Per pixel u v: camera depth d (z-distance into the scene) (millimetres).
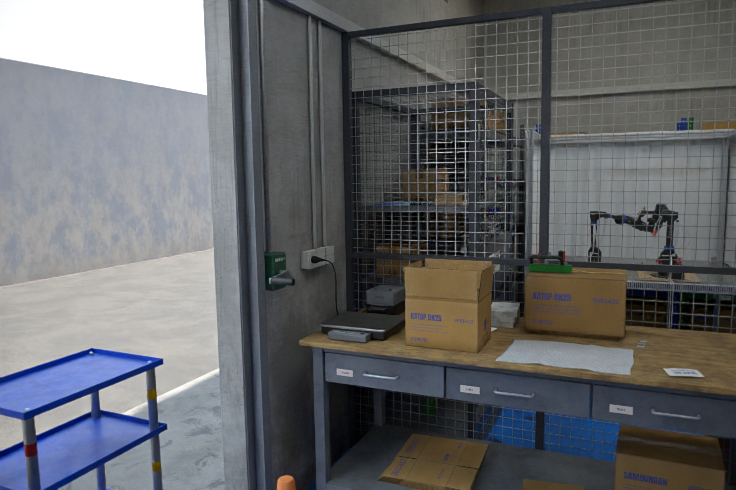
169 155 11810
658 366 2074
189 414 3847
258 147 2287
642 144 4900
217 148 2313
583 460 2731
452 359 2218
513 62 5896
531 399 2155
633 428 2516
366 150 3190
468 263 2494
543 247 2775
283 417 2678
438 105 3760
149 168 11328
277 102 2551
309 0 2692
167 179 11781
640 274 4159
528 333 2542
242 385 2390
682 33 5262
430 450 2788
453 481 2500
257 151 2281
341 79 3101
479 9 5780
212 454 3279
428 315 2329
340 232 3148
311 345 2469
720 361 2115
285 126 2616
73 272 9834
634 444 2366
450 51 4913
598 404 2059
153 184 11438
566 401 2103
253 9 2226
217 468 3118
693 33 5227
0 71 8561
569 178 5147
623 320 2360
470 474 2559
